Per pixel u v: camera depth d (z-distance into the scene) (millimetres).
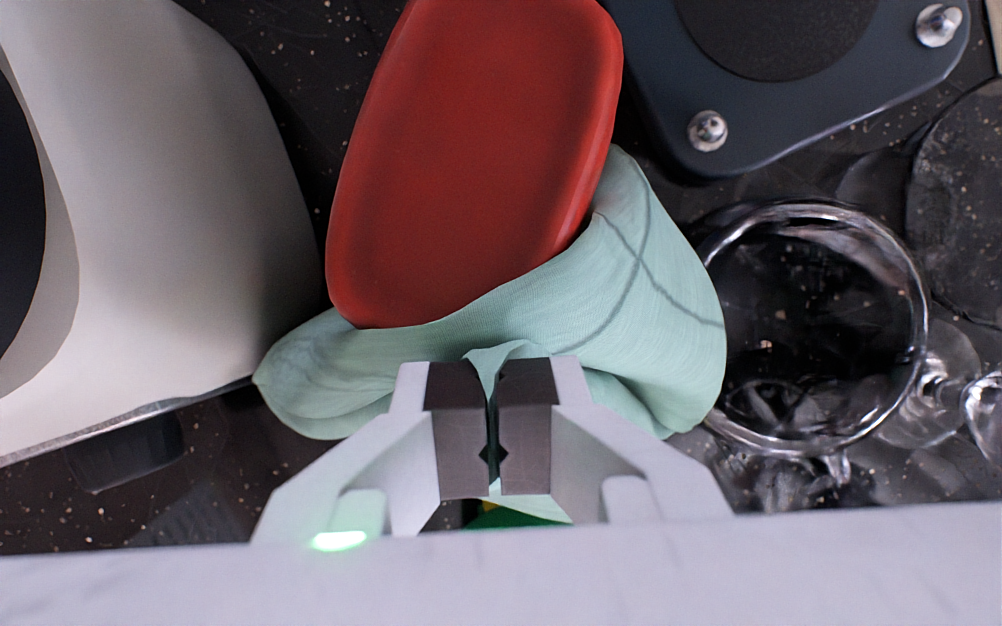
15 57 137
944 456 283
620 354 126
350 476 67
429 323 100
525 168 105
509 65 102
